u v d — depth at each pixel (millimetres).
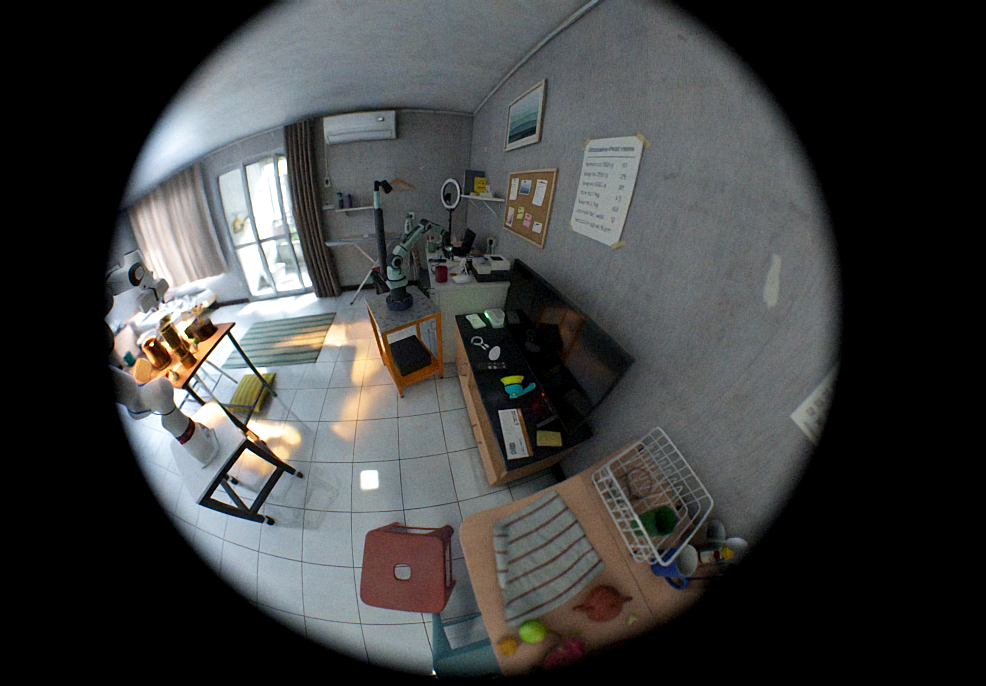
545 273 1022
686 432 335
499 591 185
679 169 308
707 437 272
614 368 451
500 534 289
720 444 232
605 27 242
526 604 154
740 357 227
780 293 138
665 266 420
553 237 916
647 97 293
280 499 572
